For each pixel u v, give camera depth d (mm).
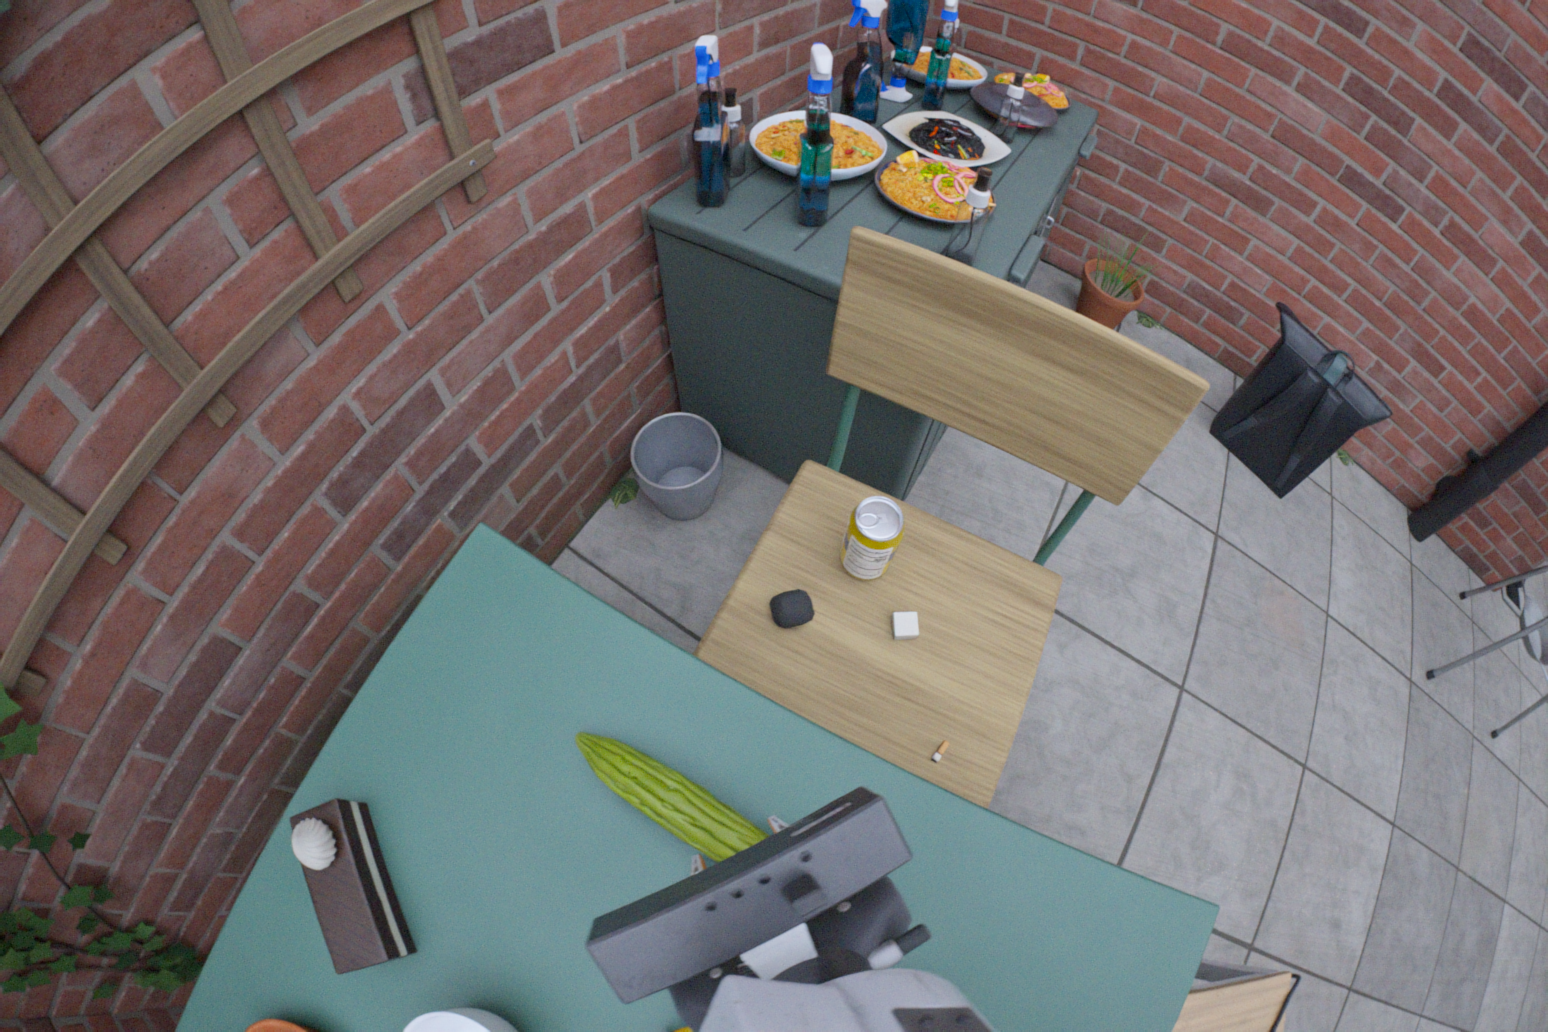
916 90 1156
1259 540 1290
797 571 754
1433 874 780
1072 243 1669
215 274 384
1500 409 896
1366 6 580
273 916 302
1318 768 987
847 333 648
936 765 639
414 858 344
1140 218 1455
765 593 740
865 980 153
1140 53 1082
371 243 515
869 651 706
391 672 411
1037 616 727
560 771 384
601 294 952
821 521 789
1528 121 409
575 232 815
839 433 787
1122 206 1463
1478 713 980
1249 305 1398
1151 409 521
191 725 533
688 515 1256
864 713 669
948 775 633
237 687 596
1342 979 712
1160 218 1409
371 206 508
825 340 907
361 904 290
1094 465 607
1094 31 1111
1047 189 959
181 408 394
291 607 652
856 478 1151
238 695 601
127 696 425
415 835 352
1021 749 1064
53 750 322
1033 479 1362
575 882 347
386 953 276
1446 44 481
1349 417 1051
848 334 648
